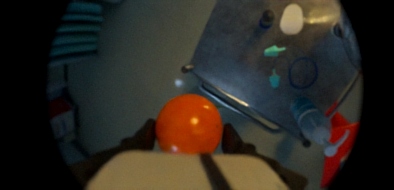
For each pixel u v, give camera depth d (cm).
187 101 13.9
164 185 5.5
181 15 132.3
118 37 166.3
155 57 155.1
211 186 5.8
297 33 35.5
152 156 7.8
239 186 5.9
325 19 32.1
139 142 10.9
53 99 223.1
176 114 12.9
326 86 36.2
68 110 226.4
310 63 36.3
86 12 115.1
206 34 44.1
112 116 213.4
